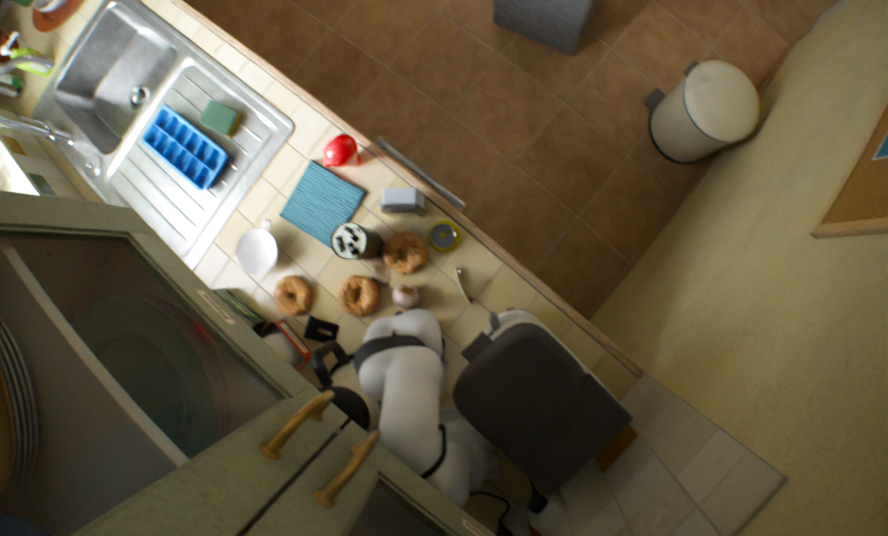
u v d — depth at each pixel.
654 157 1.890
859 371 0.458
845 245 0.638
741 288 0.908
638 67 1.876
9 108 1.211
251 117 1.136
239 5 2.060
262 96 1.126
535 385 0.763
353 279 1.097
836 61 1.121
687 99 1.458
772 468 0.491
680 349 0.985
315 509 0.394
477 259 1.088
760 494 0.477
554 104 1.927
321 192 1.109
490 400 0.772
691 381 0.846
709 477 0.590
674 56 1.854
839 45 1.164
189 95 1.153
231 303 1.097
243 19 2.060
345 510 0.423
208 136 1.151
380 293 1.115
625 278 1.835
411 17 1.974
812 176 0.894
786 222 0.893
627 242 1.921
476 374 0.772
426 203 1.094
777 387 0.598
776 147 1.219
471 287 1.092
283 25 2.039
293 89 1.117
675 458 0.700
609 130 1.907
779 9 1.771
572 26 1.642
